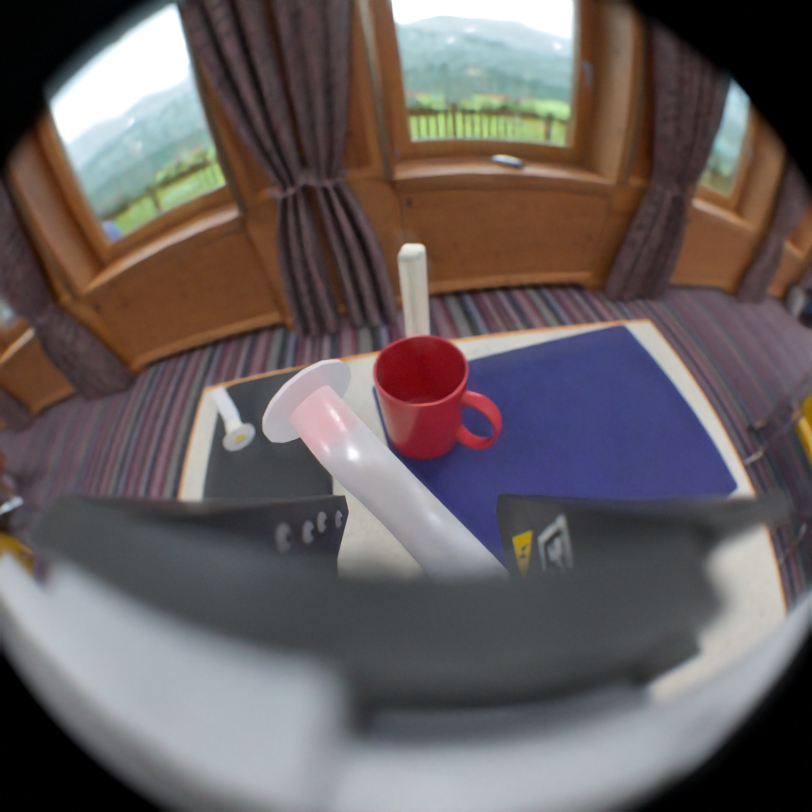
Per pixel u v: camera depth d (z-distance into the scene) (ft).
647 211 3.475
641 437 0.962
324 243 4.169
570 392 1.116
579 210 3.955
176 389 4.895
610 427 1.006
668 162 2.562
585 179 3.430
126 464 4.023
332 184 3.025
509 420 1.076
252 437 1.124
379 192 3.636
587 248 4.581
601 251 4.621
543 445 1.003
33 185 1.584
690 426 0.948
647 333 1.287
